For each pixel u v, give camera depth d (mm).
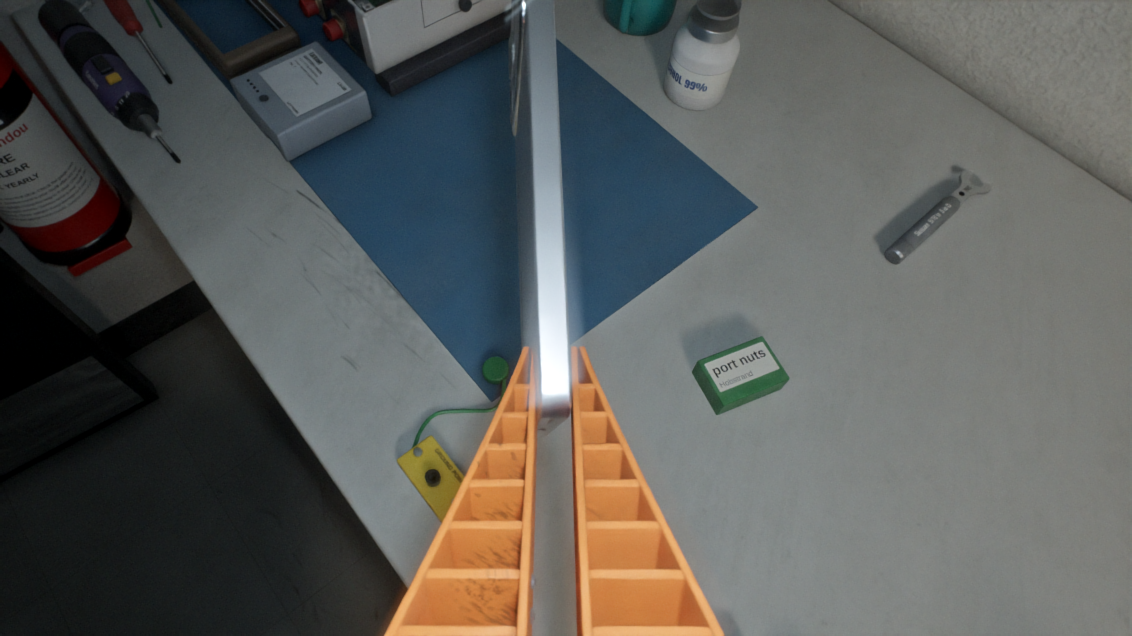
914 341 587
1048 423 555
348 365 553
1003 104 725
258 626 1216
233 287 584
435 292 588
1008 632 476
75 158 942
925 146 701
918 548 501
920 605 482
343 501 1330
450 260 605
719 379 537
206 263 594
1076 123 681
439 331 570
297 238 611
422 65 697
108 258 1046
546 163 184
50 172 908
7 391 1154
